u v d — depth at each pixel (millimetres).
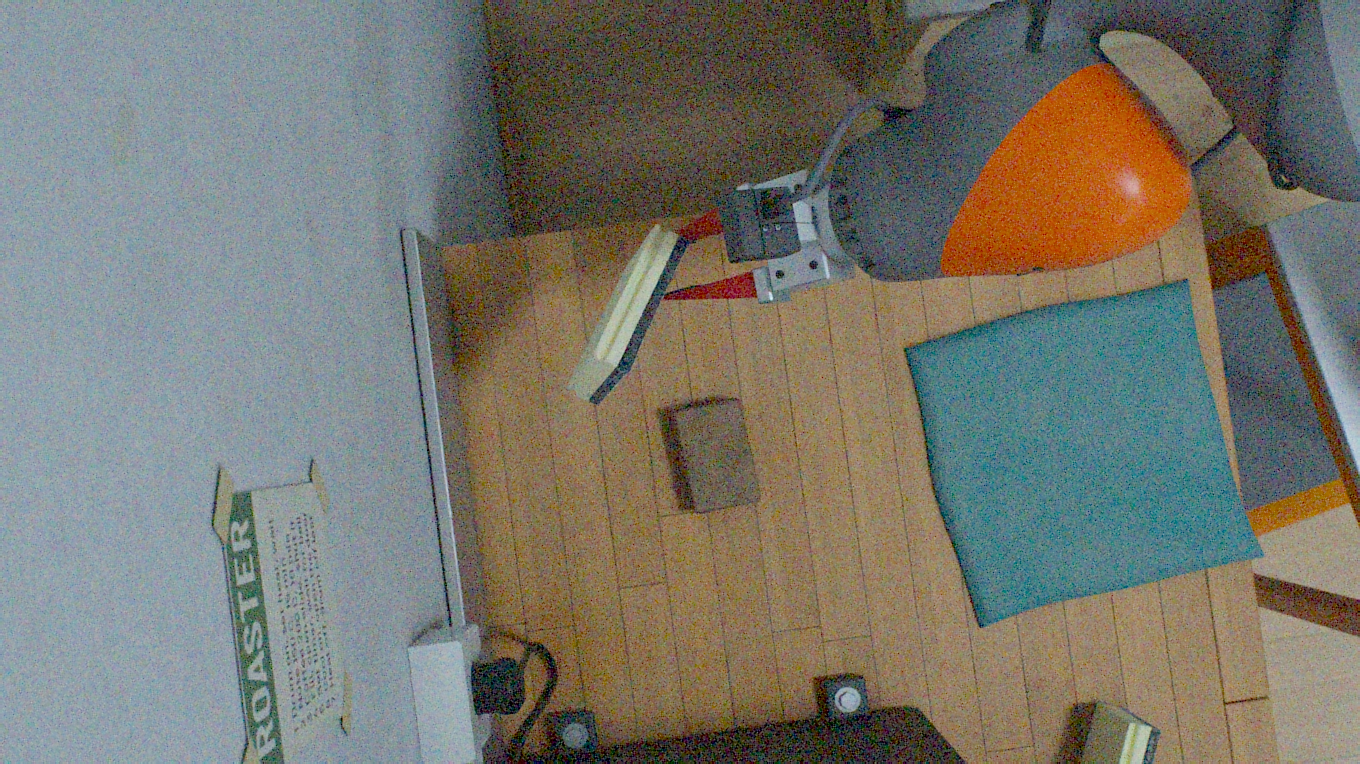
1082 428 1218
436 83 1429
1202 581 1217
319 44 913
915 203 806
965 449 1217
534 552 1218
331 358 834
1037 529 1214
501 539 1219
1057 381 1219
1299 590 1473
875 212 825
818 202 881
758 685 1214
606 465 1221
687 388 1224
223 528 596
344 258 904
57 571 440
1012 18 768
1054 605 1216
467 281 1228
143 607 504
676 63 2083
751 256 830
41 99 475
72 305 478
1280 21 669
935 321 1226
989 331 1221
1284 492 1808
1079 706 1213
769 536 1219
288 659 664
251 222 705
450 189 1429
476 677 962
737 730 1212
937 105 797
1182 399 1218
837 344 1225
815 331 1226
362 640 818
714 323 1226
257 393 677
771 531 1219
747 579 1218
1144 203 743
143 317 542
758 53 2084
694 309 1227
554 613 1216
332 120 923
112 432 498
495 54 2003
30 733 408
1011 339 1220
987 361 1220
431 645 935
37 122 469
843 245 871
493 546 1219
